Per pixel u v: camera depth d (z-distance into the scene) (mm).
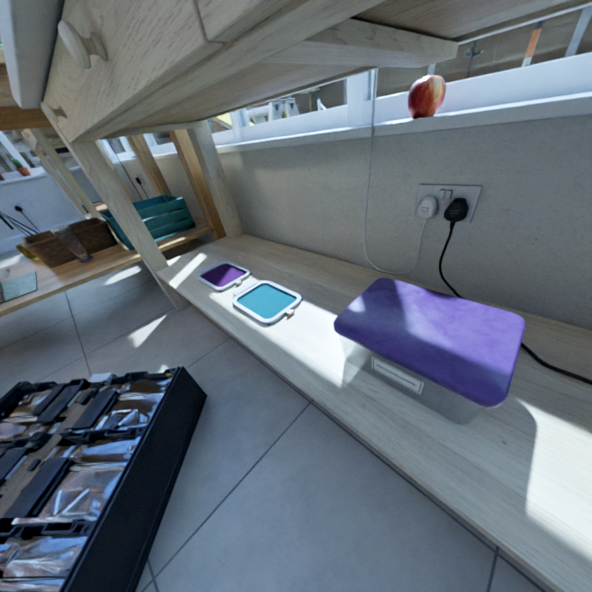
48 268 1106
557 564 244
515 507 282
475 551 401
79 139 634
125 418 542
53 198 2547
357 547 423
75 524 383
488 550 400
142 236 899
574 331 468
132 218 857
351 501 475
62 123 600
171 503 514
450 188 555
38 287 941
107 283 1473
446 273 685
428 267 712
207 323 1008
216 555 440
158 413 517
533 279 550
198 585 413
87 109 404
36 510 417
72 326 1134
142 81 238
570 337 458
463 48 3585
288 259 900
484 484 303
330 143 707
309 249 1051
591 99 354
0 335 1159
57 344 1035
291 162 848
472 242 594
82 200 1424
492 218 540
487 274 612
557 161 428
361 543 427
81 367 897
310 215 930
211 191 1071
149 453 481
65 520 402
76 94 400
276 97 610
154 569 436
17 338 1117
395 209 683
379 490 483
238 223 1175
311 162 790
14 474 475
